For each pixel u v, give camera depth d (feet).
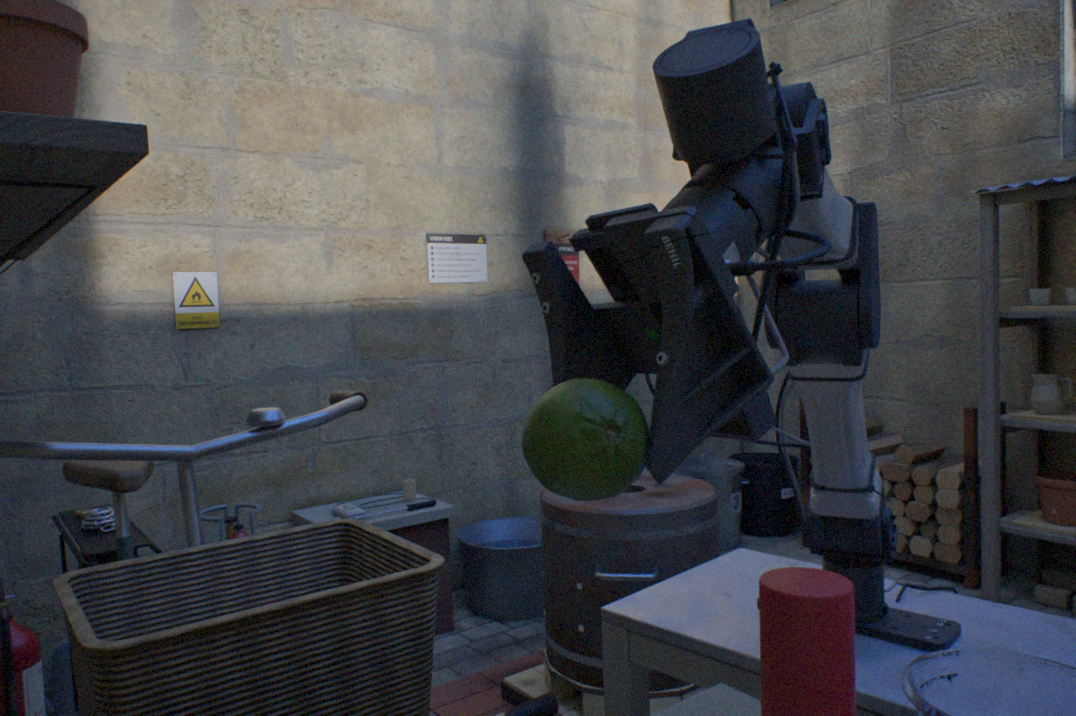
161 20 9.158
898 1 12.331
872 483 2.655
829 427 2.499
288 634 2.646
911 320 12.492
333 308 10.453
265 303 9.939
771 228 1.521
